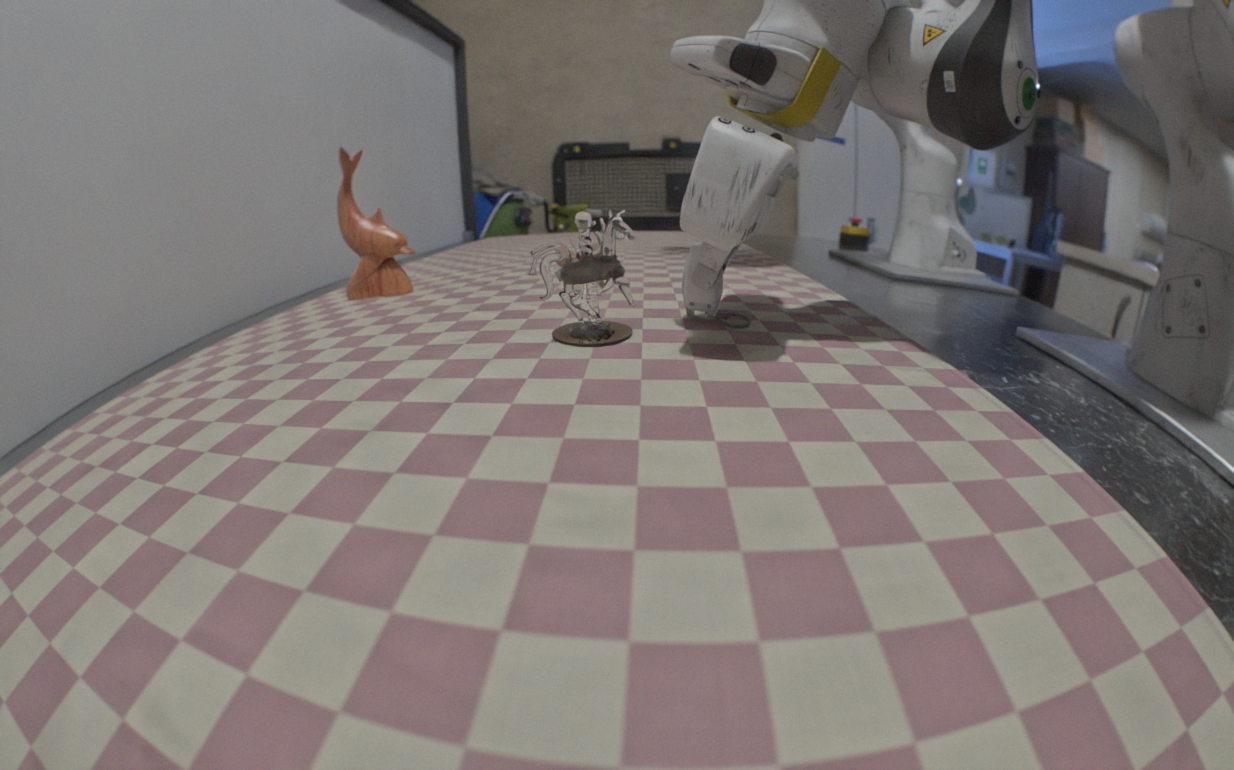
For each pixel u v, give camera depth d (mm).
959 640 85
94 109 207
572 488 161
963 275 629
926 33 179
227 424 215
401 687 88
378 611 108
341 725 76
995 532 118
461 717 82
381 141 806
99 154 235
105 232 272
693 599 113
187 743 59
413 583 119
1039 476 141
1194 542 75
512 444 190
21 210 158
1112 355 266
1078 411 191
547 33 1982
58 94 153
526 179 2390
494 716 83
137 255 323
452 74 1081
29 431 199
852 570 115
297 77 518
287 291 602
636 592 116
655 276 550
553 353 295
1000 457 158
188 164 367
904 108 237
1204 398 143
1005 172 3156
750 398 224
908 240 664
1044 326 388
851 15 188
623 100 2136
